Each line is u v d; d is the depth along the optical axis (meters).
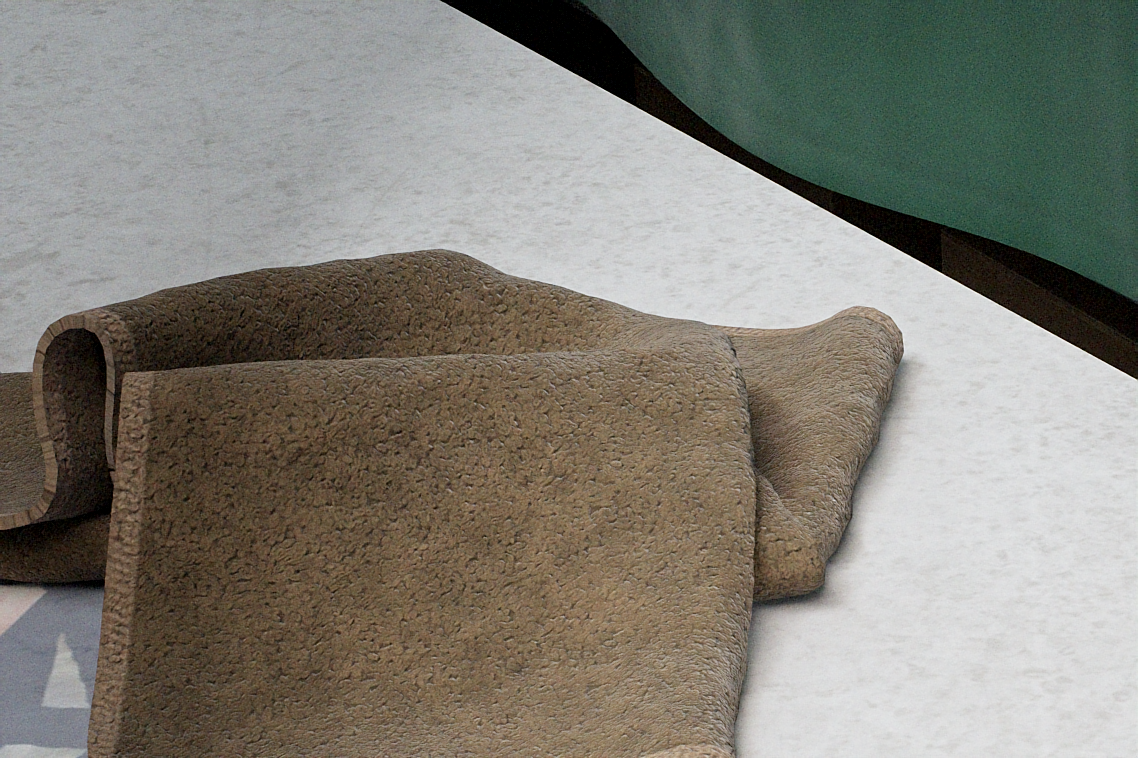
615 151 0.682
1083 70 0.600
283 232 0.647
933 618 0.507
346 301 0.536
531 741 0.467
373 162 0.679
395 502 0.492
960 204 0.639
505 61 0.731
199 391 0.489
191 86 0.720
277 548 0.485
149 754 0.462
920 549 0.527
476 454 0.500
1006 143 0.624
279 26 0.754
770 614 0.509
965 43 0.621
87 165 0.680
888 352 0.573
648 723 0.466
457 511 0.495
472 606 0.488
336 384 0.496
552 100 0.709
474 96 0.712
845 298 0.614
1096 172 0.607
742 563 0.497
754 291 0.618
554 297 0.557
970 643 0.500
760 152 0.676
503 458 0.502
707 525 0.500
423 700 0.475
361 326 0.537
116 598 0.478
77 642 0.501
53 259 0.637
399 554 0.489
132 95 0.716
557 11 1.787
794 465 0.535
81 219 0.654
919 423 0.567
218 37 0.748
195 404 0.488
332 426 0.493
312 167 0.677
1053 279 1.421
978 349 0.593
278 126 0.698
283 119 0.701
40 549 0.511
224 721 0.469
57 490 0.500
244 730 0.467
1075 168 0.612
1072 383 0.580
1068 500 0.541
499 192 0.663
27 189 0.669
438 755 0.462
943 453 0.557
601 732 0.467
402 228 0.647
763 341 0.589
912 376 0.584
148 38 0.748
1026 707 0.484
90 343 0.508
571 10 1.792
